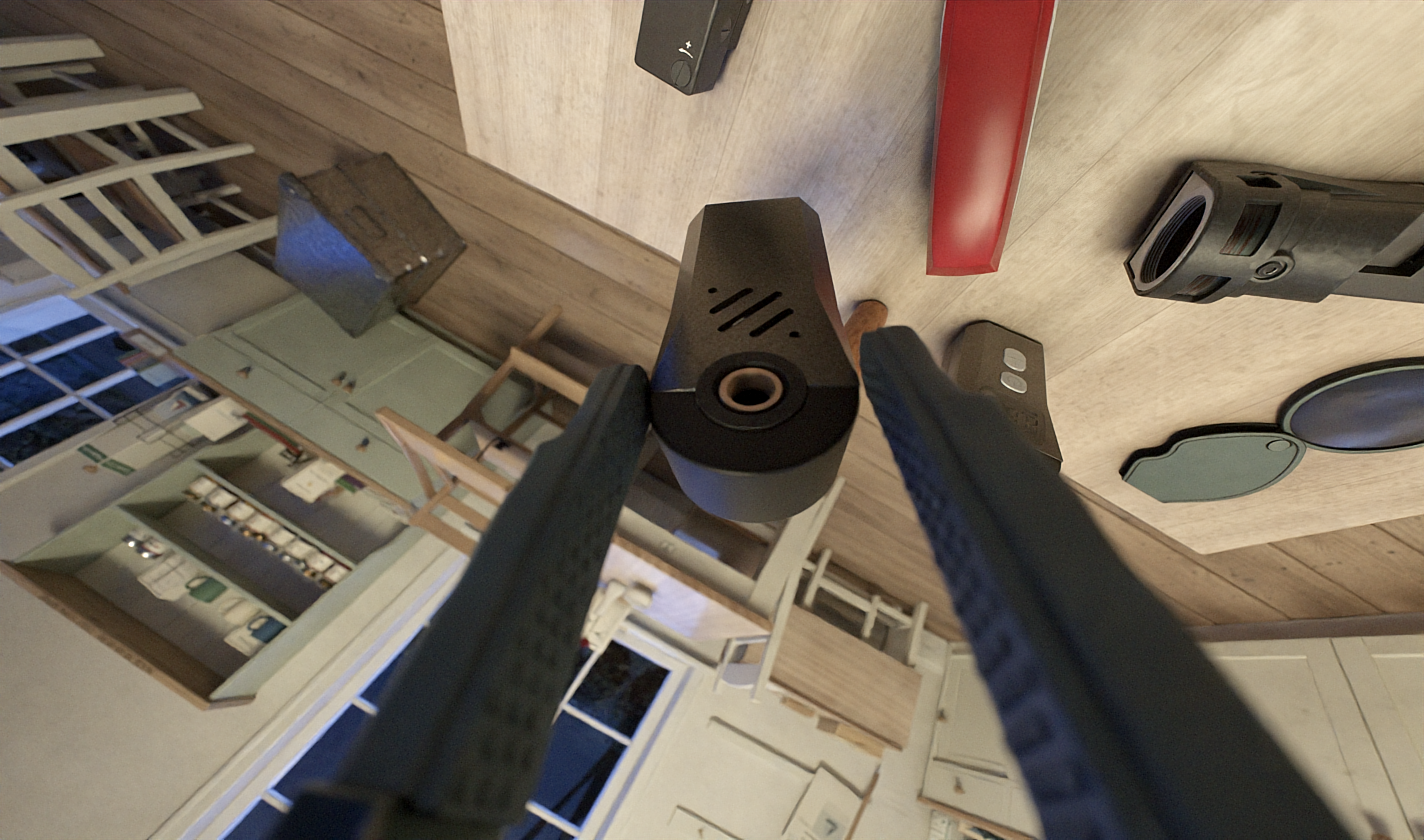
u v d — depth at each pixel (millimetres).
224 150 1562
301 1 1031
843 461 1503
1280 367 198
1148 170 170
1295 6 125
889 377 77
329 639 1546
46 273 1560
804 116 212
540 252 1374
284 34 1134
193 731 1305
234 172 1847
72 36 1510
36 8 1555
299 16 1069
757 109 219
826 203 241
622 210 305
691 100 229
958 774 1707
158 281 1994
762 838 1585
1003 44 136
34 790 1138
